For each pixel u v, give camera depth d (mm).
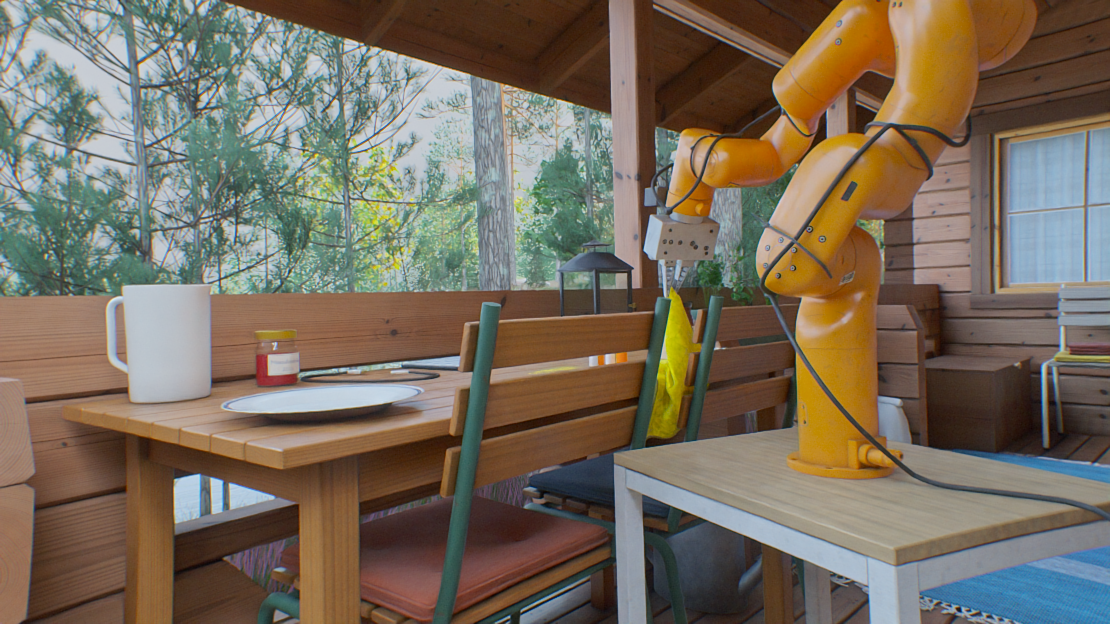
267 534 1455
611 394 1080
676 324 1265
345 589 844
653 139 2435
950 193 4747
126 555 1197
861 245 894
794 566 2326
